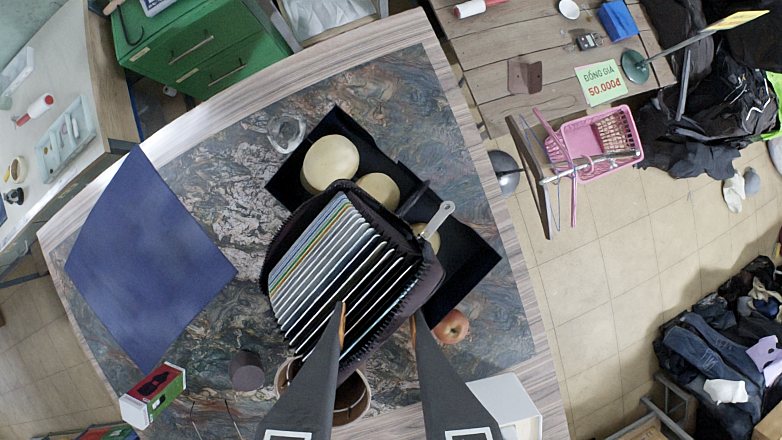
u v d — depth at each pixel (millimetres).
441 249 595
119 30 614
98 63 678
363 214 182
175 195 565
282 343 620
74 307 599
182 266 588
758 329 1209
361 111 554
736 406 1086
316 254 188
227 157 558
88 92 621
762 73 772
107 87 717
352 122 486
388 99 551
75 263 579
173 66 797
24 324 1554
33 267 1484
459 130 563
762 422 929
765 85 760
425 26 531
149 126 1236
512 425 507
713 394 1186
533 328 630
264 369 629
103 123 658
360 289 172
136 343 614
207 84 1012
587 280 1582
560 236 1540
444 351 630
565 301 1597
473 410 104
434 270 152
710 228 1561
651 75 988
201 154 555
